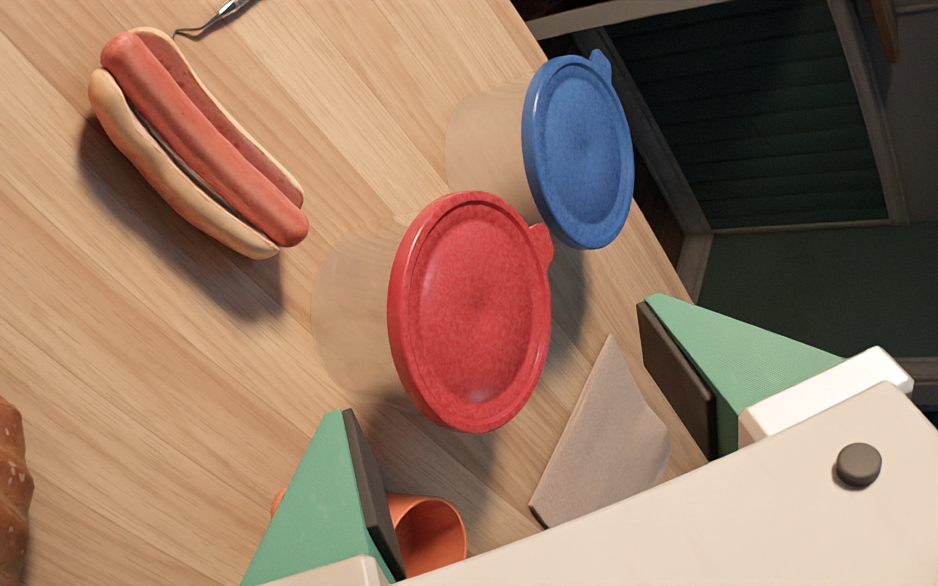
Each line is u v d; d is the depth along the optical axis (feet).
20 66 0.933
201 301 1.172
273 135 1.288
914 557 0.248
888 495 0.274
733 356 0.435
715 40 6.876
